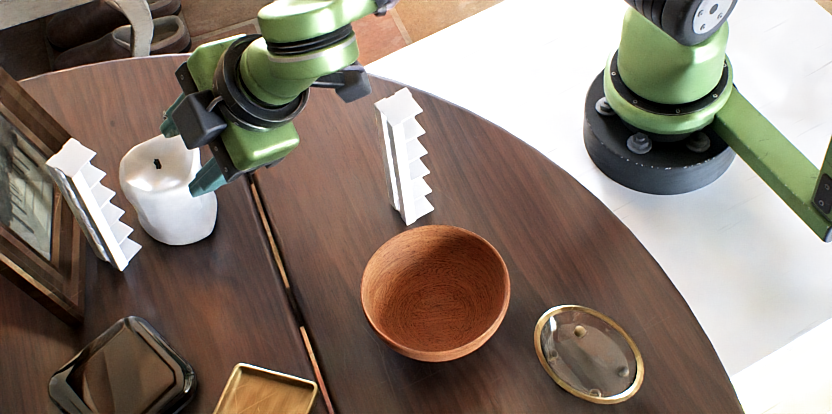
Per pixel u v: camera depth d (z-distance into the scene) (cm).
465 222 97.4
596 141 117.3
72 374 88.9
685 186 116.0
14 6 175.9
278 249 98.0
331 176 101.8
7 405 90.5
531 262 94.3
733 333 106.7
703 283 110.3
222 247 98.1
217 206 100.9
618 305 91.0
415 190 96.5
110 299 95.8
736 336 106.5
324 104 107.2
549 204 97.7
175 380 87.8
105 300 95.8
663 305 90.6
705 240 113.3
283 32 72.1
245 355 91.3
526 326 90.6
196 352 91.9
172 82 110.8
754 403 138.5
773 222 113.9
